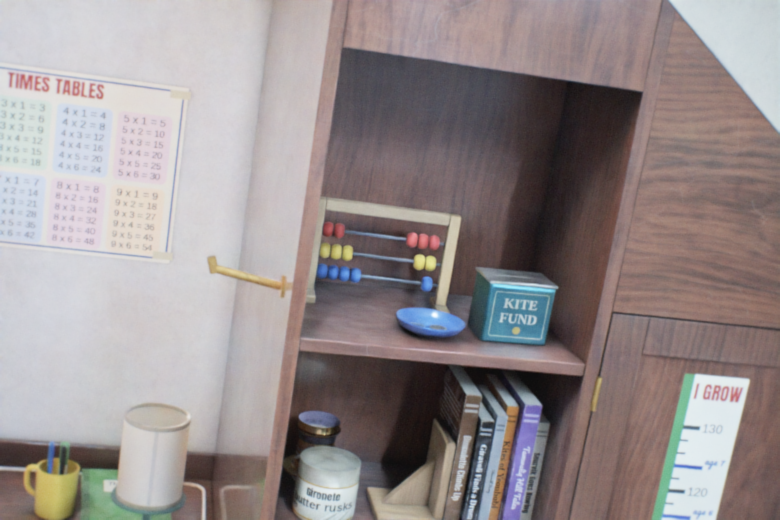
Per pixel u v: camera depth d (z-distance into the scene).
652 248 1.573
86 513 2.226
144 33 2.243
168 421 2.019
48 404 2.408
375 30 1.427
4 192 2.273
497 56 1.463
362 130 1.762
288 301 1.520
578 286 1.664
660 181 1.549
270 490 1.568
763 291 1.621
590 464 1.646
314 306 1.671
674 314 1.606
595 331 1.591
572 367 1.604
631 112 1.542
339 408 1.878
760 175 1.573
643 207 1.554
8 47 2.205
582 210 1.680
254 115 2.324
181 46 2.262
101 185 2.303
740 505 1.715
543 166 1.830
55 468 2.275
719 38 1.510
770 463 1.705
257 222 2.079
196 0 2.244
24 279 2.329
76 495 2.340
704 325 1.619
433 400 1.905
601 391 1.618
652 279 1.586
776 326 1.640
